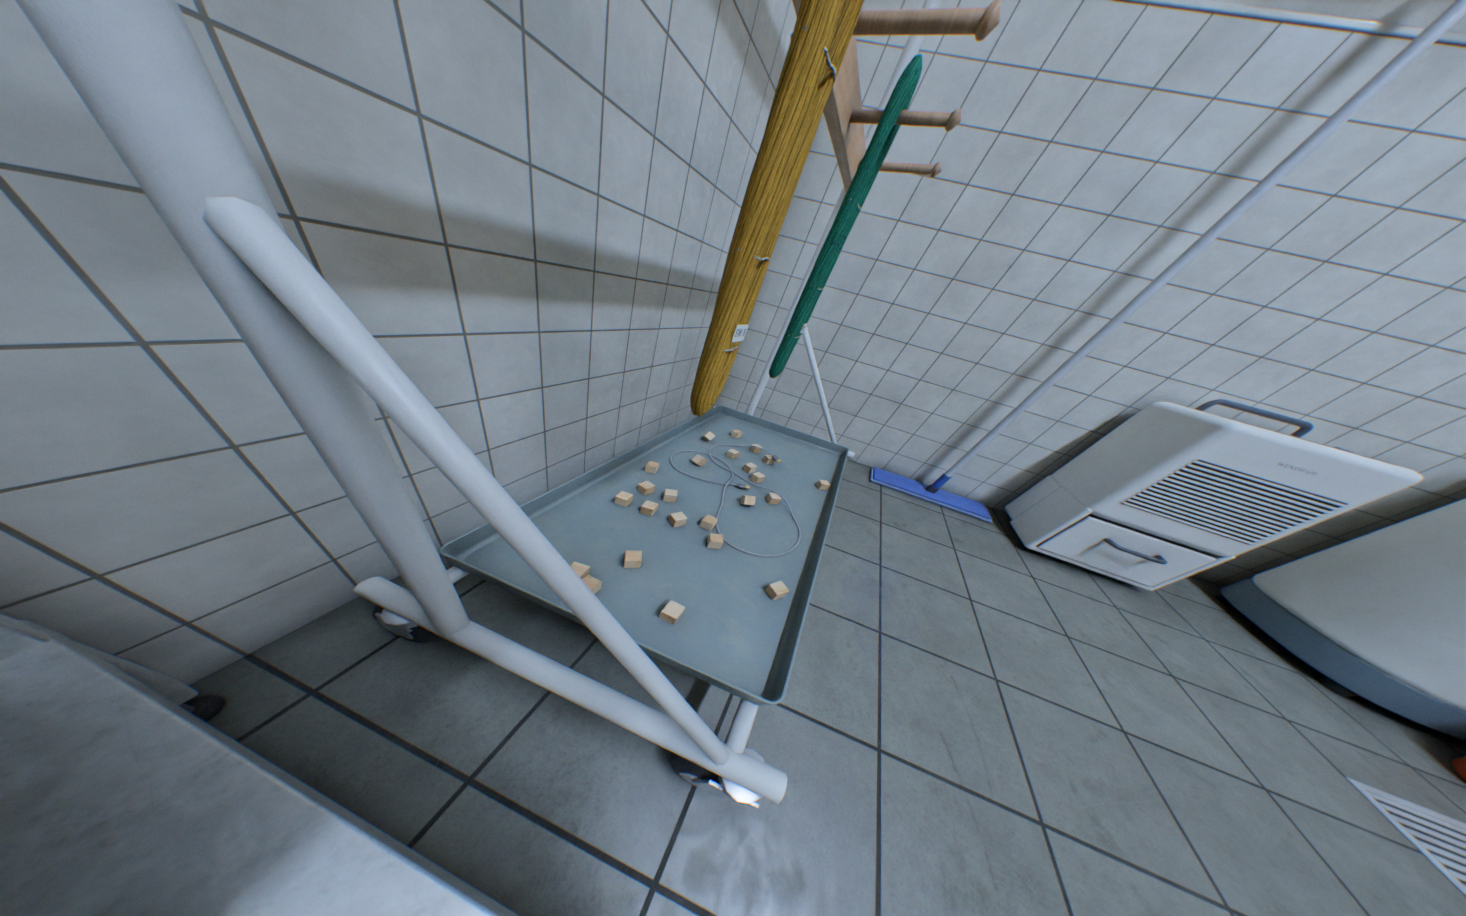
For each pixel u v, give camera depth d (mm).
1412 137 561
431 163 276
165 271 203
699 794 349
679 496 606
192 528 272
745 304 325
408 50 236
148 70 84
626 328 604
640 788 342
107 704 193
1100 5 582
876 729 447
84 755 176
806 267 941
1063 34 609
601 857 298
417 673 380
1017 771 444
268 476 294
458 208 307
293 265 112
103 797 166
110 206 180
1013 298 838
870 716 459
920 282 879
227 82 189
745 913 290
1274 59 560
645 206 491
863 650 548
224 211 102
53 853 151
